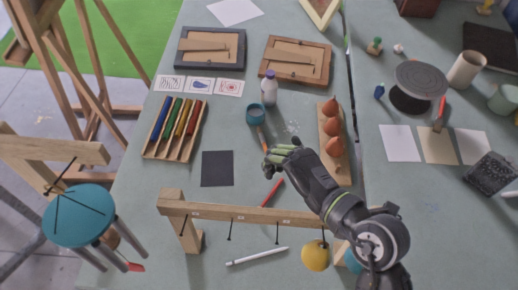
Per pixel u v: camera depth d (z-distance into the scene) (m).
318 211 0.477
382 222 0.422
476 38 1.388
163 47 2.586
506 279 0.832
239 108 1.175
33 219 1.483
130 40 2.614
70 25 2.681
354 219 0.441
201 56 1.299
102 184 1.881
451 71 1.213
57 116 2.144
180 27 1.425
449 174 1.006
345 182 1.004
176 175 1.005
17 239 1.678
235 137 1.100
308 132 1.129
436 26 1.455
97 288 0.816
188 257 0.866
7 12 1.095
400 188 0.969
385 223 0.421
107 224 0.482
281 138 1.108
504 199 0.966
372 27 1.425
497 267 0.849
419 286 0.811
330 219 0.462
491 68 1.300
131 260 0.854
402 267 0.438
